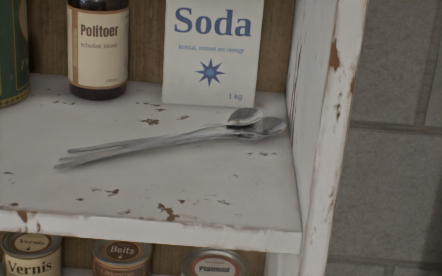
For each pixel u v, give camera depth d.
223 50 0.776
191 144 0.707
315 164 0.542
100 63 0.769
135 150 0.674
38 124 0.723
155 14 0.826
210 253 0.930
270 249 0.578
